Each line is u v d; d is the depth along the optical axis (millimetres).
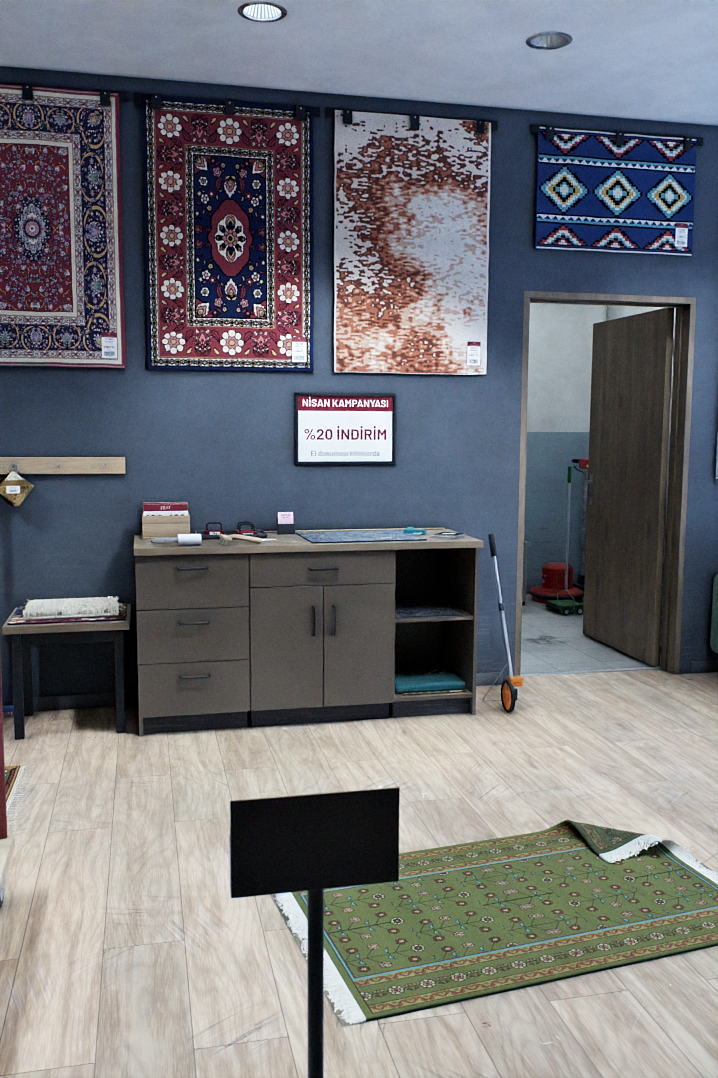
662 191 5130
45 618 4320
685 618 5489
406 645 5121
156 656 4320
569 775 3911
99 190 4507
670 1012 2334
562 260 5072
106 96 4456
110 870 3058
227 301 4692
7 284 4468
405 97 4757
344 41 4065
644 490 5698
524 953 2576
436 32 3967
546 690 5163
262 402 4811
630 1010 2341
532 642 6302
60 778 3846
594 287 5129
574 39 4030
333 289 4823
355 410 4910
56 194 4468
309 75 4464
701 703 4938
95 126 4471
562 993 2410
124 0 3683
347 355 4851
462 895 2892
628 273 5163
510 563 5210
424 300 4904
